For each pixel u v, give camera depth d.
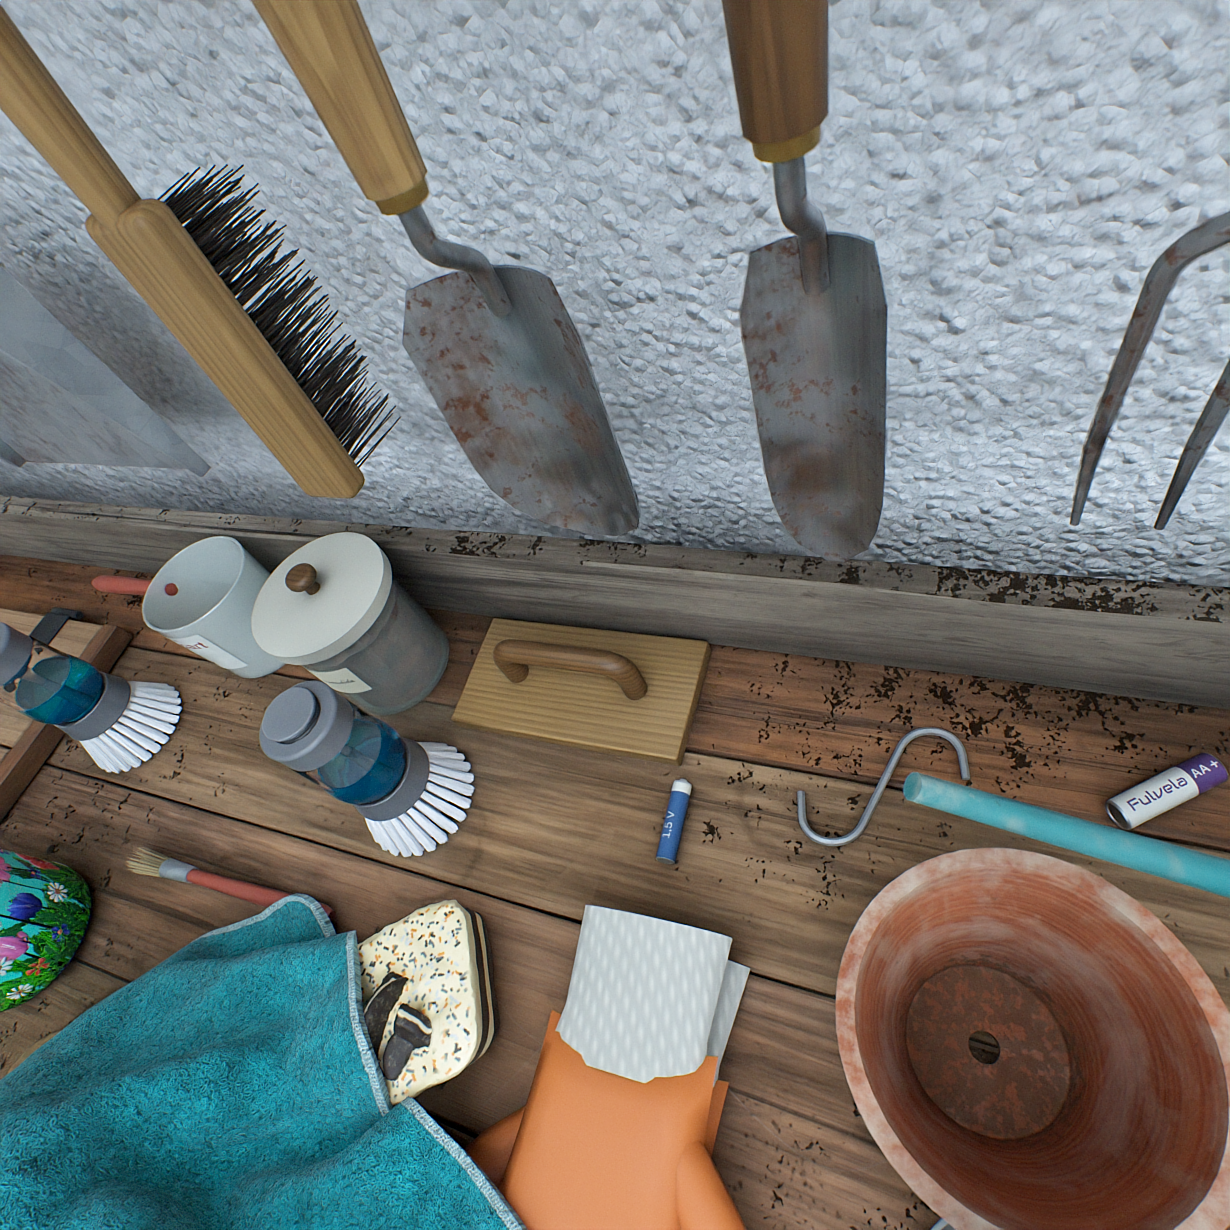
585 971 0.321
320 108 0.189
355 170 0.201
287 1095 0.310
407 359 0.415
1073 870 0.234
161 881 0.458
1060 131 0.233
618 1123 0.283
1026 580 0.320
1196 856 0.222
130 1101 0.291
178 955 0.389
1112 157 0.234
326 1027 0.322
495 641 0.468
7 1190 0.254
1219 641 0.300
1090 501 0.358
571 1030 0.310
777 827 0.370
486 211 0.316
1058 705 0.363
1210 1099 0.205
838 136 0.252
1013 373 0.310
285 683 0.517
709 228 0.294
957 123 0.238
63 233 0.409
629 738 0.406
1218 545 0.359
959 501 0.385
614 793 0.404
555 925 0.375
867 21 0.223
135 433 0.395
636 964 0.313
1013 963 0.295
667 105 0.259
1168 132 0.226
